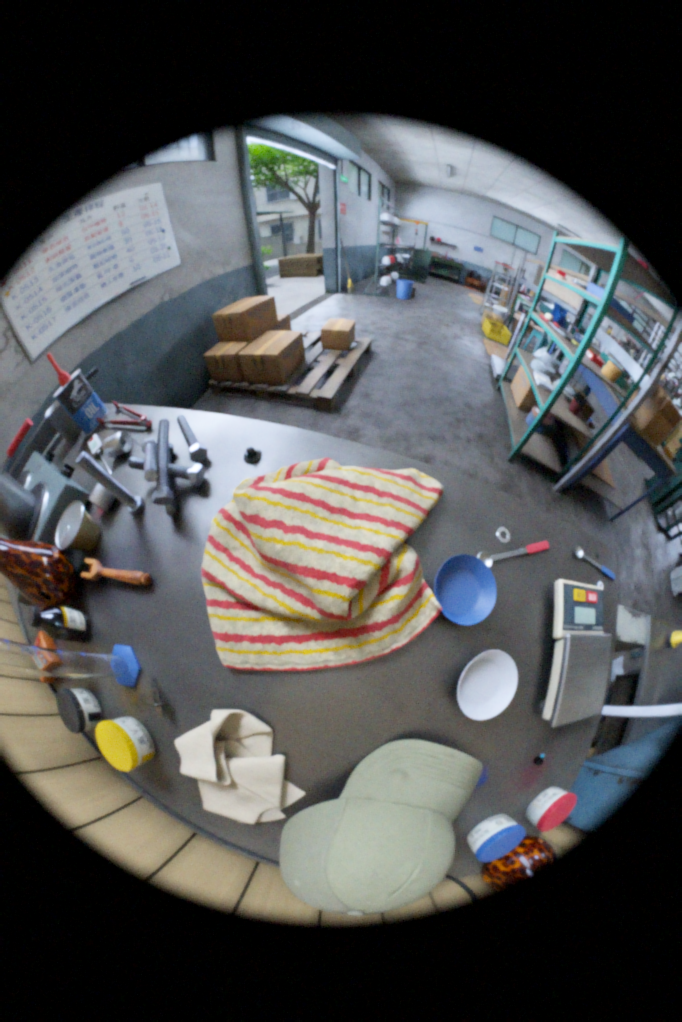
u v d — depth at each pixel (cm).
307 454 35.2
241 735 18.8
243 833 11.6
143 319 92.4
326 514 25.1
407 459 34.4
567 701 14.4
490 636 23.3
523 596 25.0
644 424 52.5
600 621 19.2
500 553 27.8
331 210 168.2
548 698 17.0
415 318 255.5
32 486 27.8
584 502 125.9
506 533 28.8
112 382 96.5
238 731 19.0
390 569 23.7
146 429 40.8
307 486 26.1
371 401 165.1
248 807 13.8
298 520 24.1
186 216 56.2
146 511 31.9
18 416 43.6
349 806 12.3
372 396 167.8
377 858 5.7
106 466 35.8
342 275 300.7
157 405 140.0
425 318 258.5
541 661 20.9
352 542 23.4
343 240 237.8
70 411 35.0
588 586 21.8
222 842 9.7
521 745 15.9
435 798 11.9
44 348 41.2
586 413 125.8
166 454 30.0
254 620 24.5
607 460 123.9
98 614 24.5
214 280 121.7
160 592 26.5
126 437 37.4
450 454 142.7
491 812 11.1
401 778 14.4
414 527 26.2
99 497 29.0
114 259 43.6
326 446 35.7
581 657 16.5
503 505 30.8
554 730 15.6
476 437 150.0
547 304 141.2
